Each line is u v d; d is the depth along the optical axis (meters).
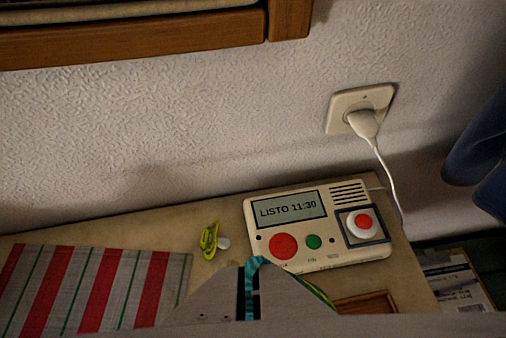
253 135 0.593
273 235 0.616
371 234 0.605
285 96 0.545
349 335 0.069
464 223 1.008
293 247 0.601
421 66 0.555
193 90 0.504
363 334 0.069
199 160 0.613
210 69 0.484
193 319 0.112
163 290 0.602
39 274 0.614
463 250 1.025
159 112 0.521
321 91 0.551
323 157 0.673
